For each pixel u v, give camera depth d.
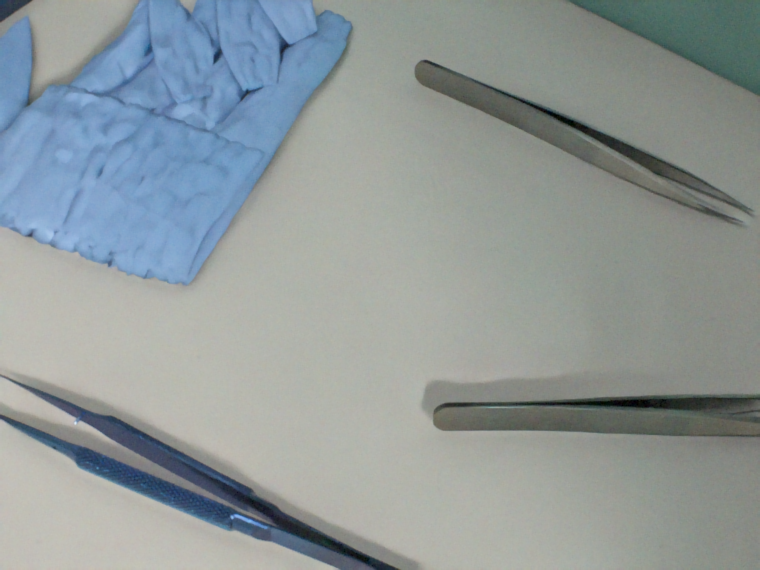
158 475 0.397
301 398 0.417
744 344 0.436
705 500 0.397
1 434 0.404
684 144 0.496
